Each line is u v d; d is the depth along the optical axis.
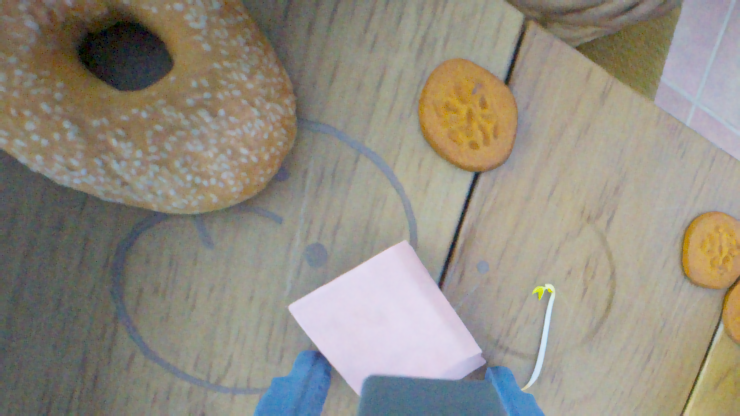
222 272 0.199
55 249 0.181
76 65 0.161
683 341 0.289
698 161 0.264
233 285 0.202
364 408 0.102
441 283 0.236
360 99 0.201
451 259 0.231
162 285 0.193
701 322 0.291
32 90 0.151
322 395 0.197
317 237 0.208
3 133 0.154
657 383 0.290
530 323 0.252
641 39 0.532
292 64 0.191
